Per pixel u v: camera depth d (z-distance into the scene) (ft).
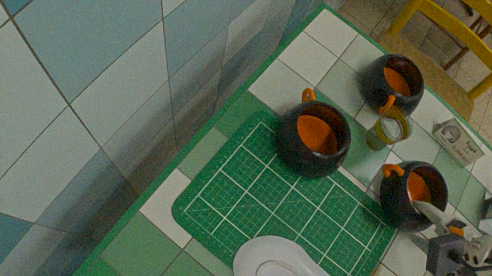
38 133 1.065
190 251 1.537
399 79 1.988
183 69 1.835
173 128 2.390
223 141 1.730
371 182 1.782
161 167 2.800
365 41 2.088
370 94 1.850
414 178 1.790
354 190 1.745
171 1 1.256
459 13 5.933
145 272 1.474
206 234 1.566
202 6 1.504
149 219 1.554
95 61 1.104
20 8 0.676
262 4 2.167
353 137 1.850
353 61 2.018
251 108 1.811
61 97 1.062
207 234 1.567
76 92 1.123
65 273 2.312
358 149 1.832
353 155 1.816
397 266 1.655
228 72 2.612
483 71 5.521
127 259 1.479
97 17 0.957
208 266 1.528
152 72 1.545
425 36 5.498
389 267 1.647
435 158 1.897
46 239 1.652
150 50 1.389
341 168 1.781
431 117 1.987
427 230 1.744
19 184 1.134
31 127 1.009
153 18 1.236
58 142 1.218
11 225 1.240
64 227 1.782
